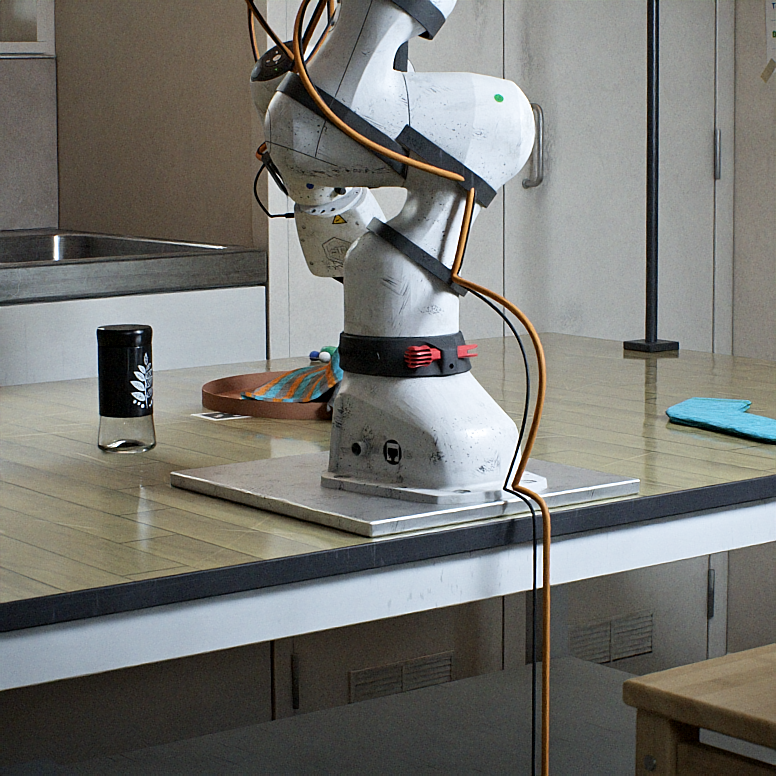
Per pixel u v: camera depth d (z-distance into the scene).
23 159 3.711
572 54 3.619
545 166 3.608
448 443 1.981
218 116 3.352
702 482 2.140
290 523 1.950
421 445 1.993
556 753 2.958
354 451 2.036
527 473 2.064
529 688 3.283
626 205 3.733
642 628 3.868
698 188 3.839
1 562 1.790
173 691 3.254
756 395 2.739
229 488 2.051
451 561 1.940
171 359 3.189
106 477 2.183
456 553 1.930
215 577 1.771
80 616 1.694
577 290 3.683
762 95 3.818
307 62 2.155
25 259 3.619
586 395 2.745
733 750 2.961
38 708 3.110
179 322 3.191
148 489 2.117
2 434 2.458
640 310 3.781
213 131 3.367
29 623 1.666
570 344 3.287
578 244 3.673
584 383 2.856
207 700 3.294
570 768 2.892
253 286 3.272
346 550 1.852
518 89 2.050
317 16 2.078
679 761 1.236
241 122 3.304
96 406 2.671
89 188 3.681
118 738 3.201
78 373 3.093
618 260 3.735
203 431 2.473
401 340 2.029
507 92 2.037
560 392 2.773
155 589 1.736
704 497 2.121
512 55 3.537
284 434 2.449
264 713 3.364
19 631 1.673
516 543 1.986
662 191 3.784
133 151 3.558
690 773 1.230
